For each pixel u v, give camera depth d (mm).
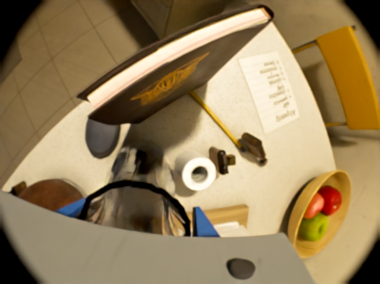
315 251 340
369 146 561
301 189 376
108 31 894
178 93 226
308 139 366
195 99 297
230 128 318
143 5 706
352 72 406
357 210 407
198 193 317
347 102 490
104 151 254
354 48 346
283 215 371
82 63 883
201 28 95
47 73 828
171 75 109
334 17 424
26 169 239
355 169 548
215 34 96
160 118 291
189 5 624
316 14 492
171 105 292
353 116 492
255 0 714
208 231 86
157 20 728
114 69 85
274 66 327
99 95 90
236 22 97
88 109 262
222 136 317
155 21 749
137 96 105
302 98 352
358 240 320
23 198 146
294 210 330
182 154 278
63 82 867
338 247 361
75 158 264
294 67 341
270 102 331
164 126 293
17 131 805
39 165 247
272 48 324
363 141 616
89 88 84
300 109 352
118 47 924
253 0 724
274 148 344
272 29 321
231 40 105
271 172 348
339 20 413
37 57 788
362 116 452
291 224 325
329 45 428
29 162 241
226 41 102
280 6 622
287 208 371
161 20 678
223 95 310
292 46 752
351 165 583
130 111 126
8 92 748
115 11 882
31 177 243
